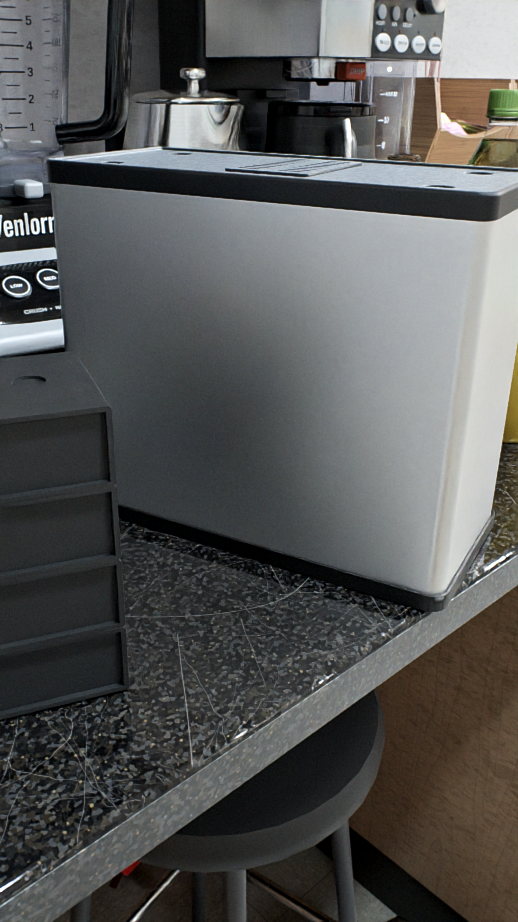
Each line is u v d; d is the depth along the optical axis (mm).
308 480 437
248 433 445
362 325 389
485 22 1392
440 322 371
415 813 1154
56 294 671
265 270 403
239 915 727
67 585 341
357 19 752
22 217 682
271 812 672
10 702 354
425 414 391
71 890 303
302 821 673
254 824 663
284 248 394
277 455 441
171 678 380
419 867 1181
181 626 416
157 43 976
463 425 388
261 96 922
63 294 472
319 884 1304
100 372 480
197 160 466
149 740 345
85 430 316
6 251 683
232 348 430
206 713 360
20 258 683
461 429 388
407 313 377
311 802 683
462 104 1213
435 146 1085
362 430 410
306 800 684
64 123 688
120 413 484
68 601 344
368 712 780
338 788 698
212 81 885
